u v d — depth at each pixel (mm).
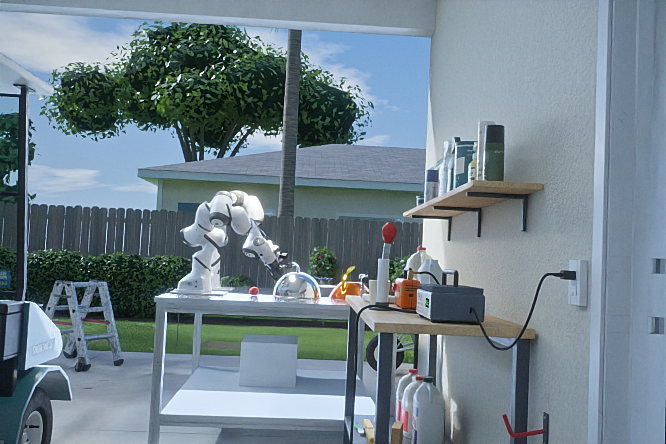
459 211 2843
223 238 3869
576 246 1686
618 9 1540
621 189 1517
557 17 1900
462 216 2955
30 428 2910
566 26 1828
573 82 1759
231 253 11058
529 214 2058
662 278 1510
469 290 1967
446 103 3438
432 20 3878
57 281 5797
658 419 1492
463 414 2760
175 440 3670
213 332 8689
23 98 2660
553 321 1816
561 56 1854
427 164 3912
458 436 2827
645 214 1504
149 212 11036
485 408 2438
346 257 11138
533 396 1943
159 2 3815
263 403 3670
